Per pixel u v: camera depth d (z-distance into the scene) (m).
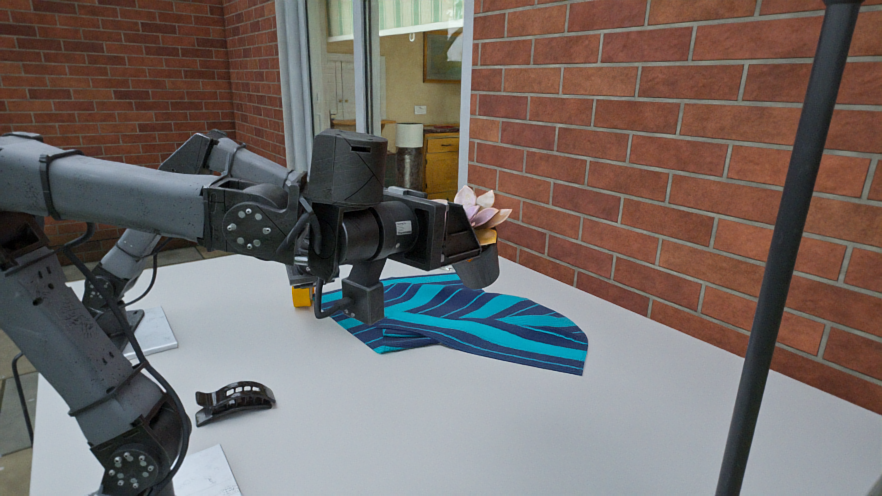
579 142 1.290
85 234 0.498
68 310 0.486
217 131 0.913
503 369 0.921
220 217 0.444
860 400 0.891
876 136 0.817
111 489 0.507
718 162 1.020
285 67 2.981
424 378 0.887
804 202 0.363
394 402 0.819
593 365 0.942
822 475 0.690
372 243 0.480
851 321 0.883
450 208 0.545
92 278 0.512
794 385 0.896
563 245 1.389
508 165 1.517
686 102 1.053
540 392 0.855
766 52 0.922
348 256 0.461
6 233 0.454
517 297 1.201
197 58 3.706
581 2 1.222
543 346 1.000
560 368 0.924
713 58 0.997
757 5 0.923
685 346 1.020
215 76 3.804
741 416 0.420
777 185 0.941
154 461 0.501
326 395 0.833
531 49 1.373
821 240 0.899
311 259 0.479
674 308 1.148
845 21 0.328
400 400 0.824
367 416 0.783
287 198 0.479
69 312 0.487
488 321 1.049
